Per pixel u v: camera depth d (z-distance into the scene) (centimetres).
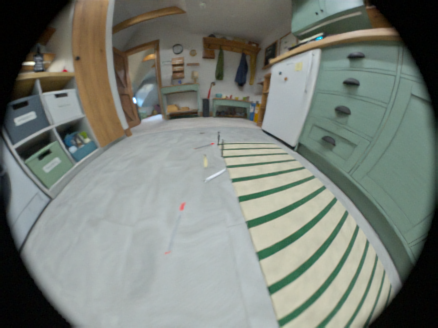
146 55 115.6
